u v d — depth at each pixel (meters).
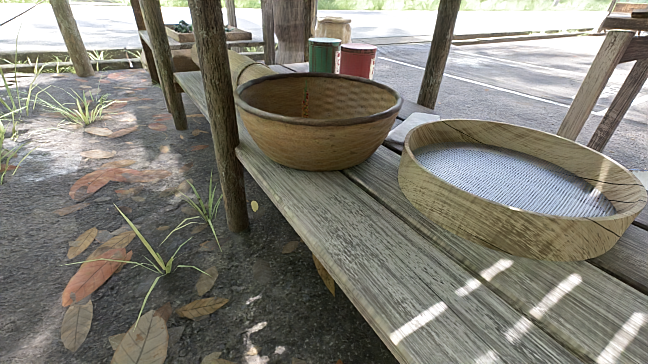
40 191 0.808
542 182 0.534
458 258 0.371
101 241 0.669
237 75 0.766
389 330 0.284
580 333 0.290
